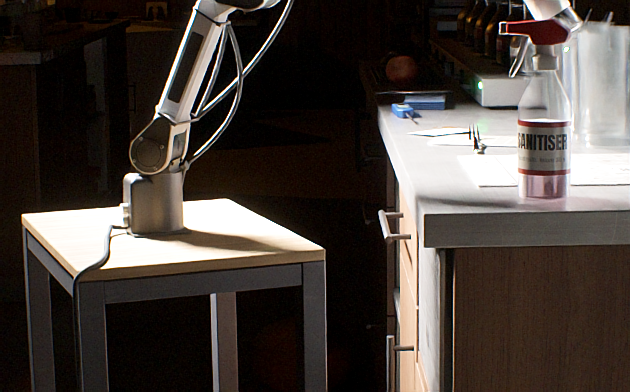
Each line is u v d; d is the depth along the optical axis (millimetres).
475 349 1865
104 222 2289
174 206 2186
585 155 2301
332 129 10231
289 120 10815
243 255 2025
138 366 4419
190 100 2168
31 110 5125
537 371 1870
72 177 5873
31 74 5106
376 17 11904
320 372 2089
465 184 2050
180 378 4290
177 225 2194
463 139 2518
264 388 4182
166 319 4990
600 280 1850
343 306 5140
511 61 3084
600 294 1853
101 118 6949
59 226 2261
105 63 6906
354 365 4173
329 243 6251
